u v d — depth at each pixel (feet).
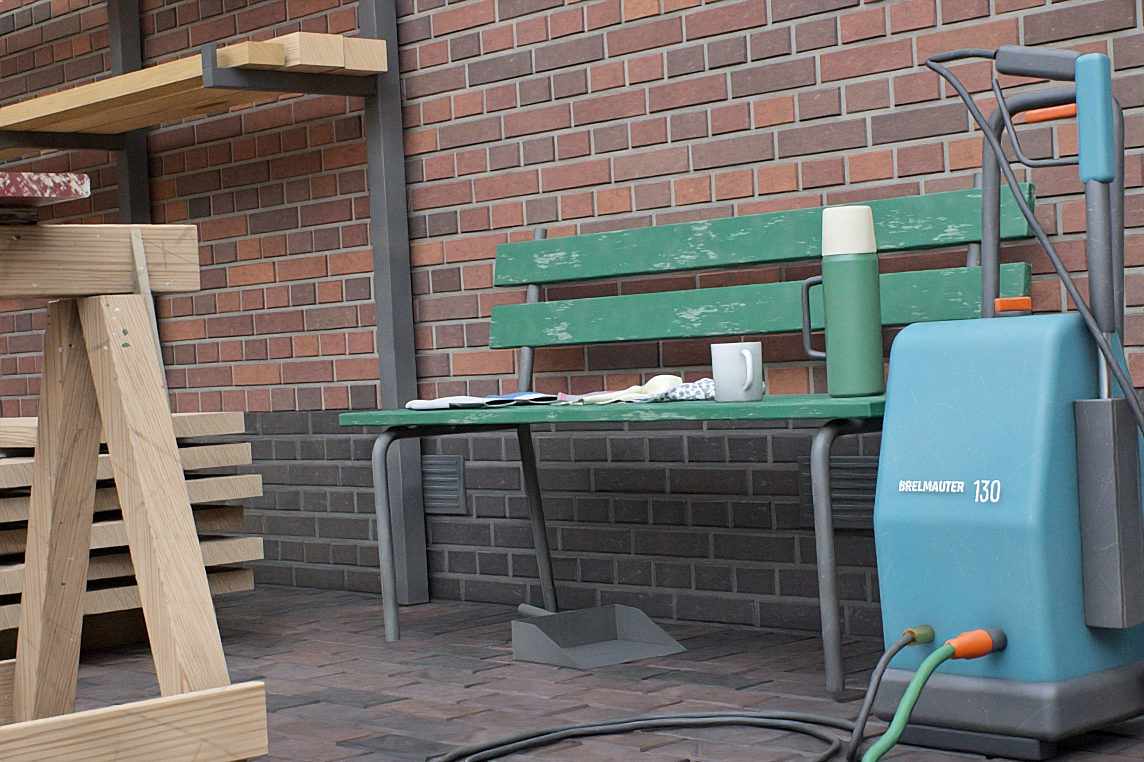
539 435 13.989
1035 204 10.905
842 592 12.029
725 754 8.819
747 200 12.451
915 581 8.726
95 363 6.605
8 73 19.414
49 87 18.864
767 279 12.347
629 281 13.250
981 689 8.463
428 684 11.181
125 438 6.487
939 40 11.300
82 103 15.410
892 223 11.229
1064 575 8.355
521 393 12.577
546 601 13.523
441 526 14.832
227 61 13.910
